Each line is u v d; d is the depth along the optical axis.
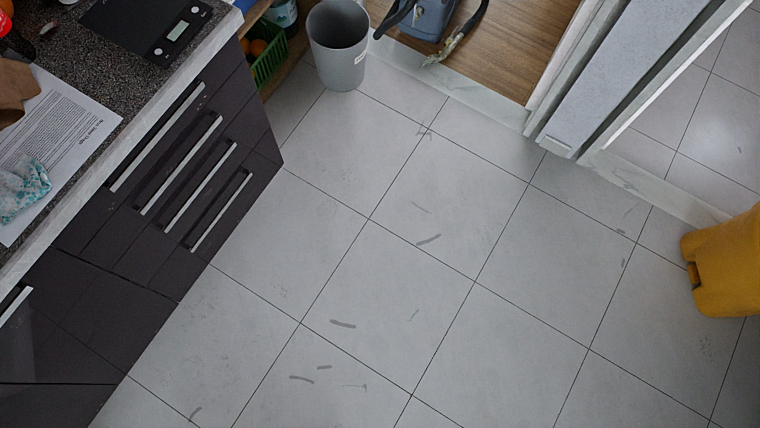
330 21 1.888
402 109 1.987
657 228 1.839
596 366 1.668
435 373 1.650
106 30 0.974
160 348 1.658
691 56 1.388
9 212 0.854
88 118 0.934
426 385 1.637
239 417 1.591
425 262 1.777
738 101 2.036
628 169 1.919
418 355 1.668
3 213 0.851
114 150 0.913
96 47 0.989
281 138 1.932
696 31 1.207
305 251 1.782
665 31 1.249
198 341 1.668
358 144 1.930
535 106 1.828
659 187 1.896
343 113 1.975
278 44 1.847
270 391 1.620
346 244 1.794
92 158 0.907
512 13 2.162
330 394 1.621
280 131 1.942
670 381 1.655
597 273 1.776
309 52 2.070
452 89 2.024
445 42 2.038
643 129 1.980
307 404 1.609
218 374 1.634
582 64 1.631
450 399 1.623
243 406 1.603
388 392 1.627
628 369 1.666
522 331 1.702
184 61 0.983
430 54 2.079
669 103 2.025
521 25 2.141
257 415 1.594
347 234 1.806
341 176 1.883
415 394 1.626
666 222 1.848
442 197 1.863
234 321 1.693
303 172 1.885
